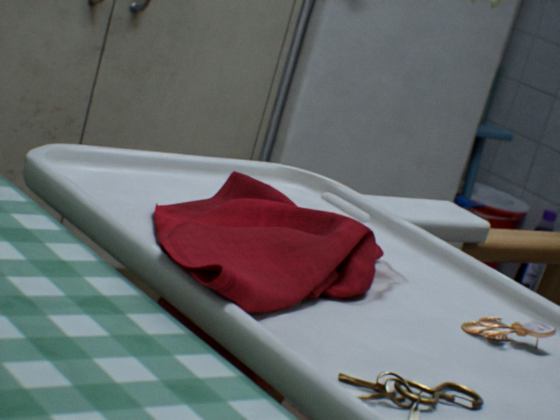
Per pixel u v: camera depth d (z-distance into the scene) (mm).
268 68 2502
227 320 611
